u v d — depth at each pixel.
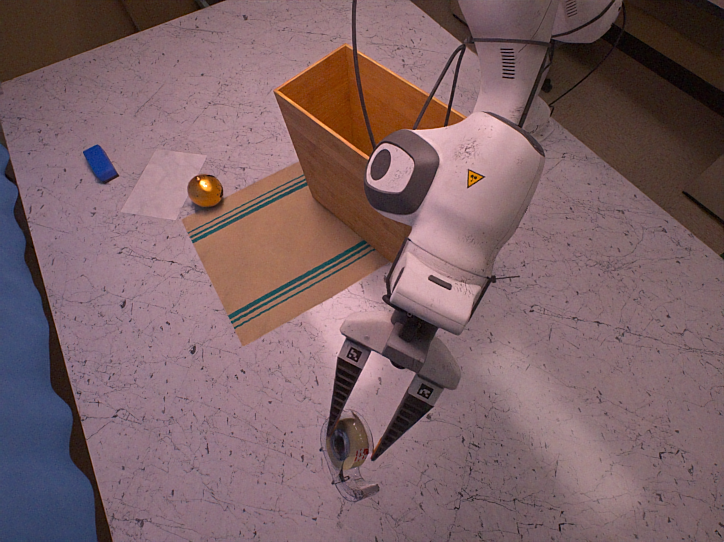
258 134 1.039
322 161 0.727
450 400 0.720
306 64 1.162
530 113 0.896
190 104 1.100
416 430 0.699
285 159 0.997
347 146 0.606
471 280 0.337
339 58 0.721
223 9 1.302
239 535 0.636
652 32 2.284
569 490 0.649
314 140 0.684
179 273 0.858
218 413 0.723
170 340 0.789
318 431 0.703
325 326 0.792
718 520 0.624
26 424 0.627
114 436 0.711
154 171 0.992
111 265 0.873
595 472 0.660
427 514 0.641
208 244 0.888
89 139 1.051
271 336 0.786
